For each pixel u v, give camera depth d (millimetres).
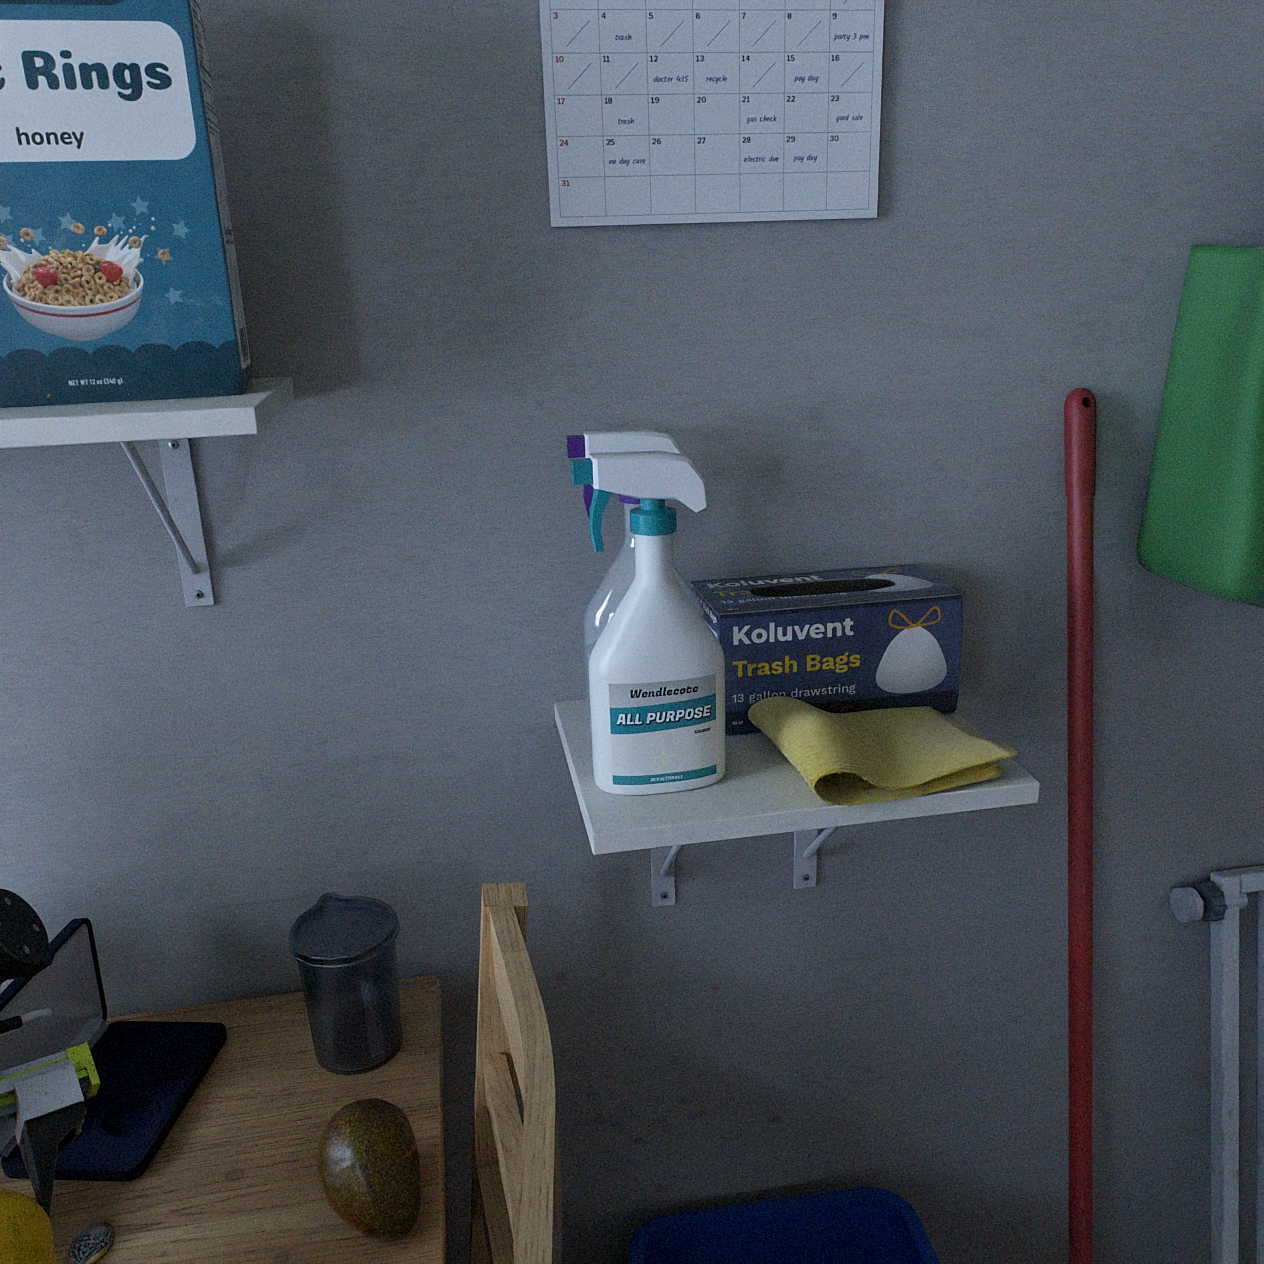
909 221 963
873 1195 1254
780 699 933
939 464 1038
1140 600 1122
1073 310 1014
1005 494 1059
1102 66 951
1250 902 1272
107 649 957
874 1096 1264
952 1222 1347
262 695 993
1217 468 979
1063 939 1241
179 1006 1075
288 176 868
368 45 849
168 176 734
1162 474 1046
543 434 965
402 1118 818
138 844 1016
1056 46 939
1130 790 1193
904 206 958
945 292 988
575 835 1092
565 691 1043
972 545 1070
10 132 707
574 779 903
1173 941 1270
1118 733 1167
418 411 940
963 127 946
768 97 904
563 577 1008
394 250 898
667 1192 1254
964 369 1013
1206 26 955
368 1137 789
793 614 930
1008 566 1084
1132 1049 1311
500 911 839
